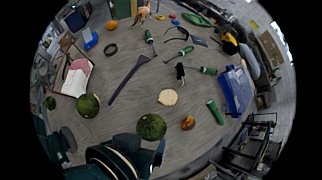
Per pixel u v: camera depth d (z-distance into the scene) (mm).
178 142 264
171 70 320
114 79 274
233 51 380
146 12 268
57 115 161
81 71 196
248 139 948
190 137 275
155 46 335
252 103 1557
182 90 310
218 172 801
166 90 288
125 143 77
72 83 172
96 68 268
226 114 314
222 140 1117
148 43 334
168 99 282
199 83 331
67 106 199
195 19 490
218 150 1060
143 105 274
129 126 250
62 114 178
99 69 270
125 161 52
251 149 698
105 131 227
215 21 1658
